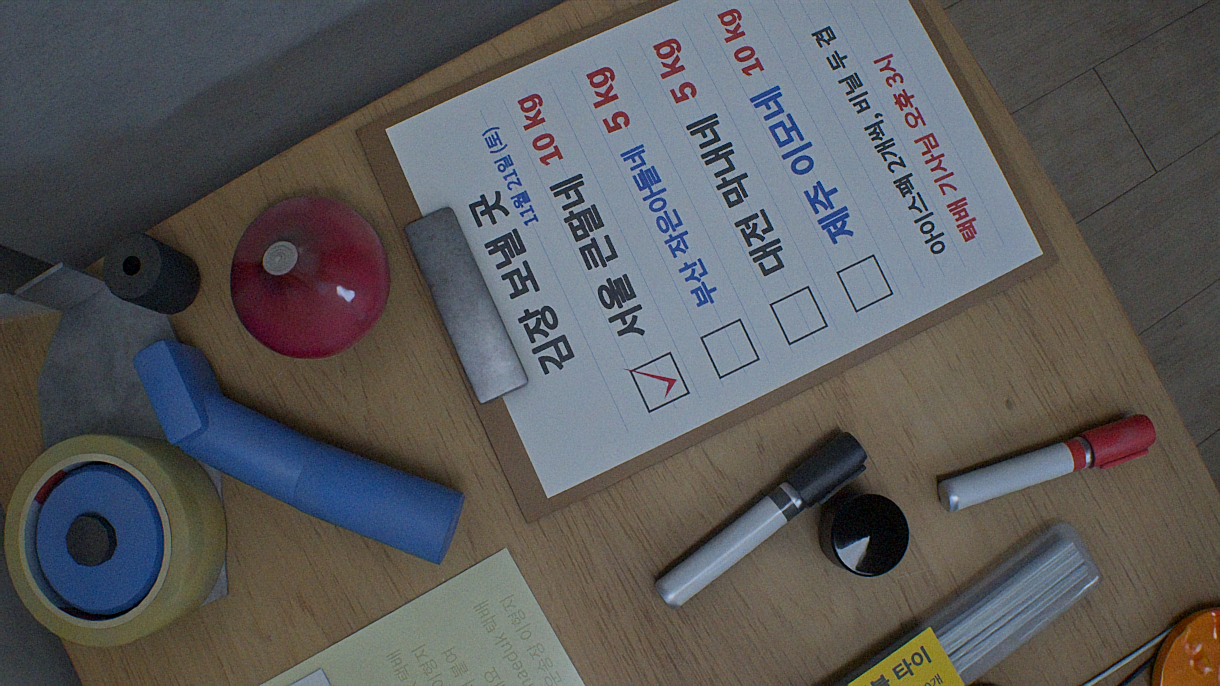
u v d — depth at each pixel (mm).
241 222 491
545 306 481
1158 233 1245
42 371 478
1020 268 483
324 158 496
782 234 486
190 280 468
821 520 465
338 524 435
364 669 459
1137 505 468
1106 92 1274
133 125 555
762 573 466
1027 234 486
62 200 585
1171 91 1275
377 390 479
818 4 504
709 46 500
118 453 423
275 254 403
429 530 425
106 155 568
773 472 472
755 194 489
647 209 488
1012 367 479
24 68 446
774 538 468
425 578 466
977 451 473
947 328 482
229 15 508
